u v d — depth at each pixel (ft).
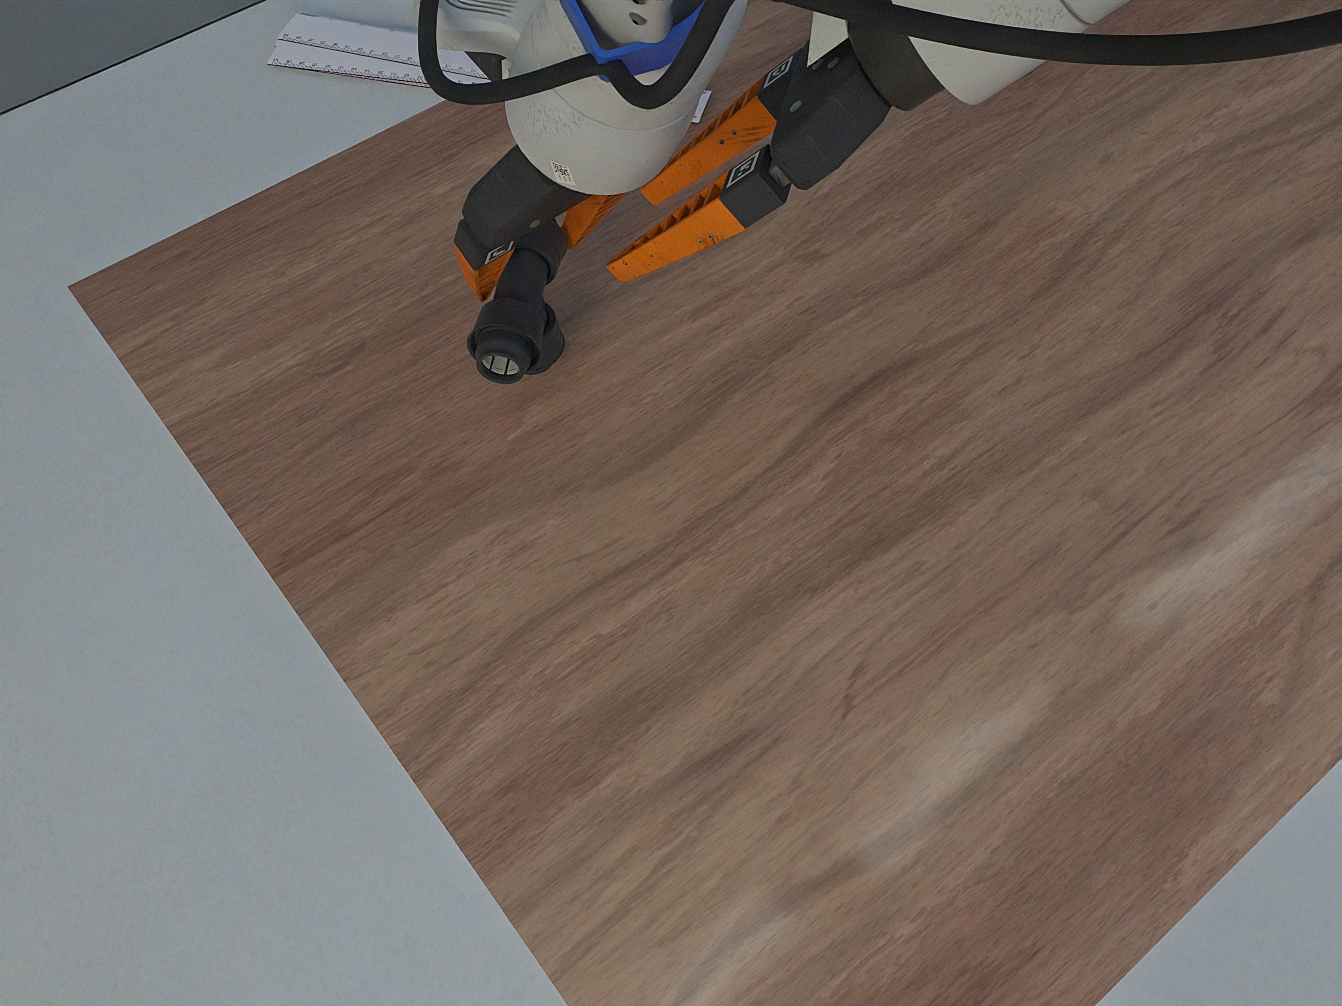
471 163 2.553
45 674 1.900
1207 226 2.363
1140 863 1.667
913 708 1.809
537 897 1.670
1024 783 1.737
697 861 1.690
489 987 1.608
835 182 2.478
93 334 2.314
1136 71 2.641
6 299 2.375
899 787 1.740
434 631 1.914
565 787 1.758
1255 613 1.879
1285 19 2.723
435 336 2.275
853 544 1.978
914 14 1.005
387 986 1.614
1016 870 1.667
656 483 2.062
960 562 1.951
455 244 1.850
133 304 2.351
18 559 2.026
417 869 1.701
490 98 1.323
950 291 2.292
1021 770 1.748
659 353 2.230
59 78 2.736
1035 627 1.879
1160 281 2.285
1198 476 2.029
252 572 1.994
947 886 1.658
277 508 2.062
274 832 1.740
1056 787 1.732
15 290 2.388
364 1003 1.603
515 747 1.797
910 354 2.206
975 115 2.580
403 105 2.676
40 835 1.752
